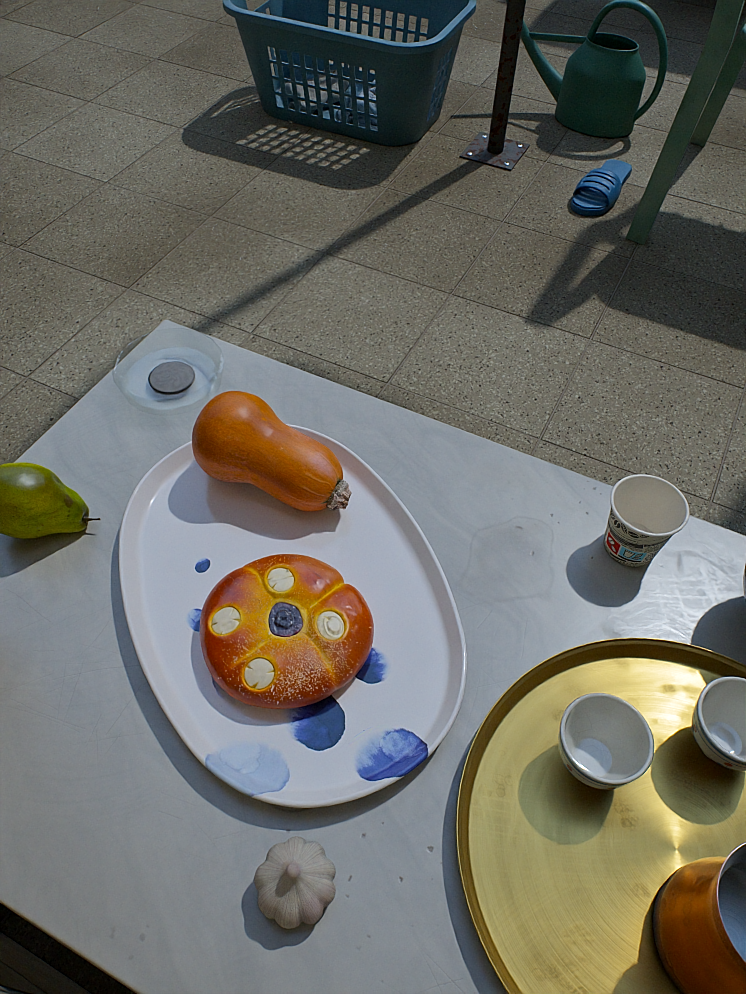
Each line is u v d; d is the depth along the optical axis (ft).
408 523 2.157
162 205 5.889
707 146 6.579
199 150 6.398
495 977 1.542
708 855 1.680
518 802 1.742
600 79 6.294
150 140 6.483
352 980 1.535
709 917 1.412
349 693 1.880
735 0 4.462
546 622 2.037
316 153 6.402
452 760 1.808
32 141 6.440
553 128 6.726
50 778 1.767
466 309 5.187
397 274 5.410
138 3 8.250
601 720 1.786
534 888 1.634
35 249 5.517
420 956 1.562
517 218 5.864
